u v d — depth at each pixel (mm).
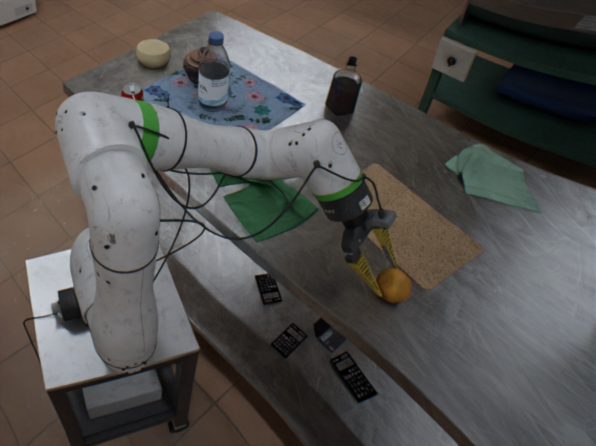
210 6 3804
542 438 780
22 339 1744
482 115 2240
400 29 3357
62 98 2943
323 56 3144
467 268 951
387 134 1305
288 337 1489
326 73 1555
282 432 1428
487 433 769
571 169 2234
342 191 858
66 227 2166
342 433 1278
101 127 726
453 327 863
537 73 2172
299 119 1383
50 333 1090
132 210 615
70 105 787
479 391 800
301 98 1460
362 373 1374
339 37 3320
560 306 913
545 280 944
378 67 3005
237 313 1590
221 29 1822
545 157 2288
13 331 1772
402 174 1180
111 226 618
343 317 890
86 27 3650
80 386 1011
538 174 1146
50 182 2391
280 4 3759
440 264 957
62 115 787
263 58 1647
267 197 1158
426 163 1201
